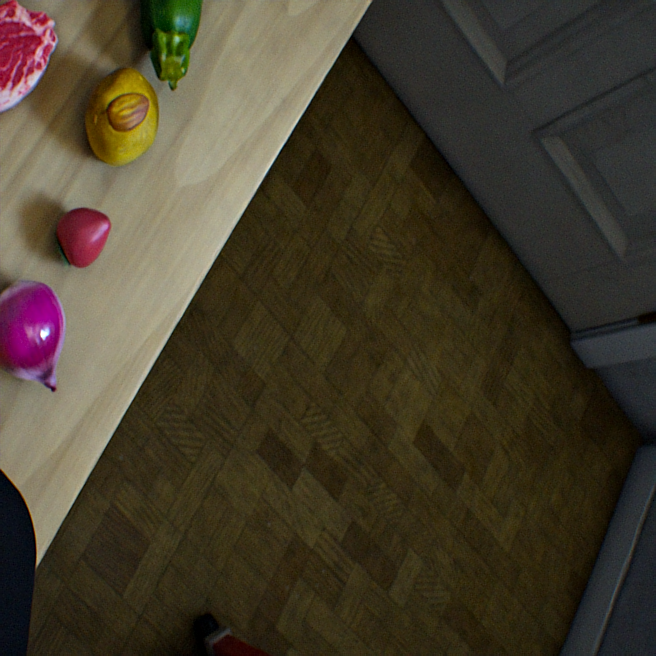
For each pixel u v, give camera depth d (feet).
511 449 5.241
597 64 3.978
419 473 4.918
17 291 1.333
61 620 3.932
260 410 4.508
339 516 4.659
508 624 5.112
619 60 3.878
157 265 1.548
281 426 4.554
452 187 5.221
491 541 5.108
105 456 4.111
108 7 1.549
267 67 1.689
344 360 4.765
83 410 1.462
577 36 3.932
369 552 4.722
